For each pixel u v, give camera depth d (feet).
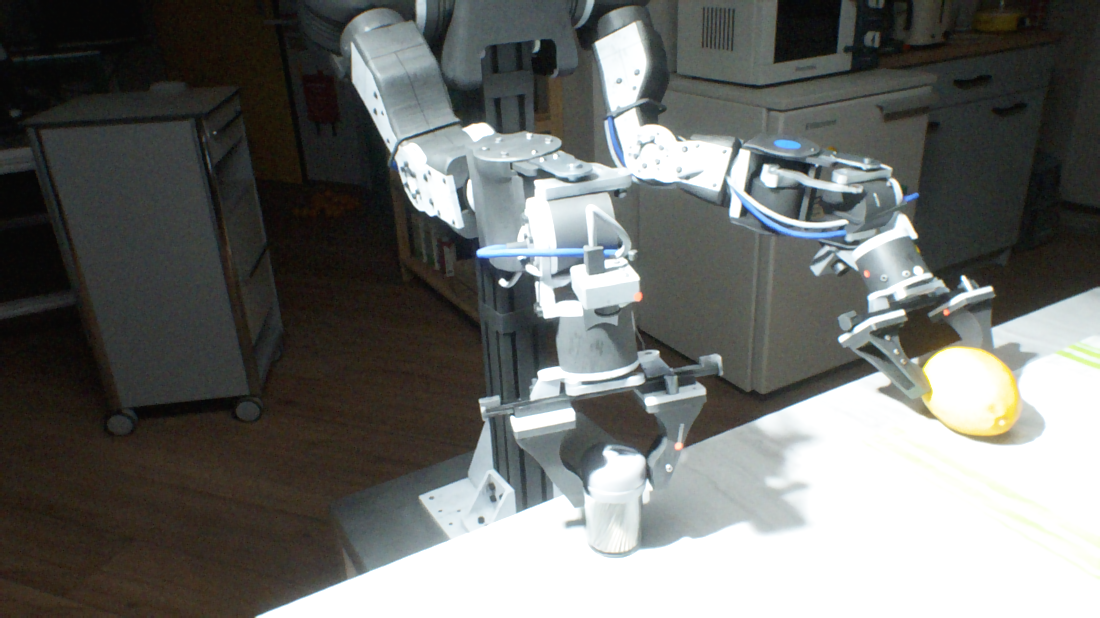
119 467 7.185
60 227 6.814
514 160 1.912
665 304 8.477
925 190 9.027
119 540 6.275
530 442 1.886
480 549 2.089
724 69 7.146
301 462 7.119
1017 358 2.880
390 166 2.512
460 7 2.674
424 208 2.371
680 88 7.450
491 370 3.479
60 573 5.970
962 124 8.969
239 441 7.477
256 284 7.957
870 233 2.771
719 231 7.457
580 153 8.273
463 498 3.933
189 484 6.900
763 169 2.805
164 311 7.233
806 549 2.036
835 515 2.150
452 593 1.951
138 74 16.953
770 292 7.095
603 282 1.626
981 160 9.353
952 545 2.028
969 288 2.614
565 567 2.015
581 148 8.233
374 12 2.506
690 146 2.845
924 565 1.969
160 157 6.724
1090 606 1.834
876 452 2.395
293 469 7.028
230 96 7.398
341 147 15.022
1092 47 11.585
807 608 1.859
